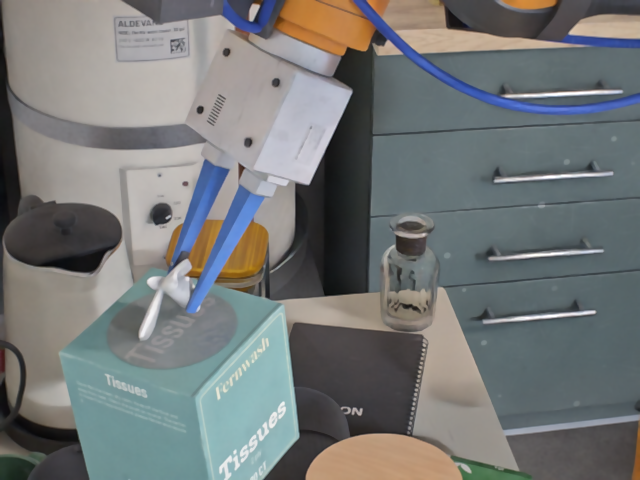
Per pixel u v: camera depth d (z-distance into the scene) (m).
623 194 2.236
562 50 2.080
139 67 1.959
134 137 2.013
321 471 1.104
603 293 2.336
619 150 2.190
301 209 2.430
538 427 2.557
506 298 2.309
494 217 2.220
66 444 1.345
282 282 2.269
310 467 1.108
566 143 2.168
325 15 0.853
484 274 2.276
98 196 2.079
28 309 1.299
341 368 1.477
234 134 0.886
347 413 1.409
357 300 1.612
